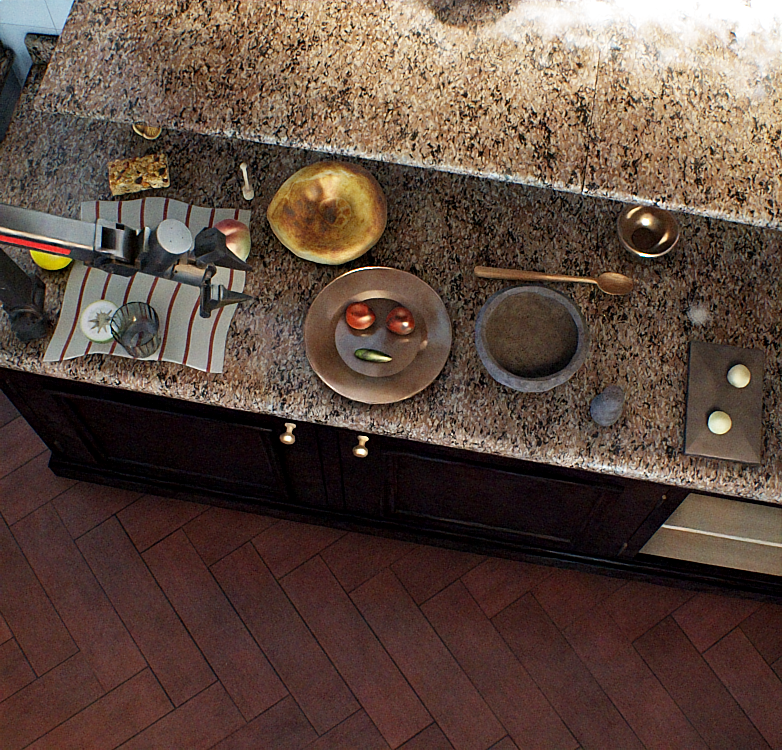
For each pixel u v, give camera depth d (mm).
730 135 1994
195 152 2287
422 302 2159
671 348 2151
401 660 2825
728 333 2164
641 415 2103
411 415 2096
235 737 2751
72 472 2906
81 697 2776
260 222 2232
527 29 2067
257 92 2008
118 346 2134
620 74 2035
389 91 2012
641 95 2020
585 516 2519
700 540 2820
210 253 1880
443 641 2843
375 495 2669
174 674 2802
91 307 2111
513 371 2070
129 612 2854
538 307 2098
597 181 1954
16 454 2996
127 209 2237
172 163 2277
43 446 3005
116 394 2333
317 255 2164
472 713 2781
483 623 2861
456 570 2907
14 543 2910
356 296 2166
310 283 2186
